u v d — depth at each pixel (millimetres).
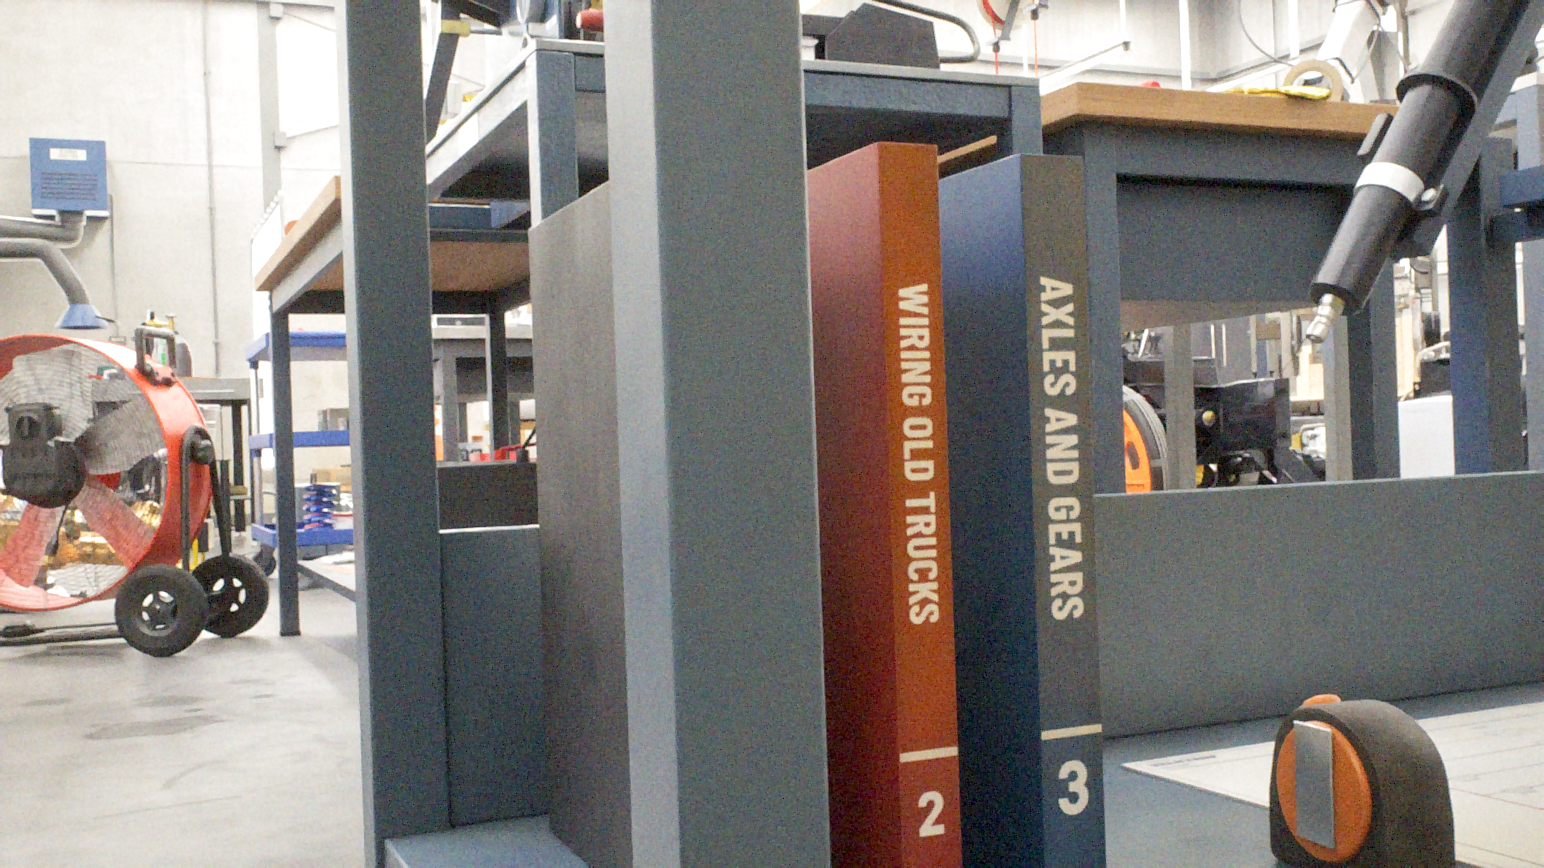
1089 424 567
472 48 10920
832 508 567
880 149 526
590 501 622
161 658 3419
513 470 2258
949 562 535
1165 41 13415
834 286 560
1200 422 4420
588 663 632
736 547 324
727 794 323
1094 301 1826
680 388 319
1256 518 915
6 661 3461
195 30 10166
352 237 700
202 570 3781
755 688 325
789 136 330
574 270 633
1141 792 739
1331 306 1534
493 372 3981
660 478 323
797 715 329
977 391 587
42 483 3517
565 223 643
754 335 326
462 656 720
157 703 2776
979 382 586
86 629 3712
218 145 10215
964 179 591
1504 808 678
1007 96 1751
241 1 10287
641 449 334
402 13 708
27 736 2480
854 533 551
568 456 651
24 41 9749
